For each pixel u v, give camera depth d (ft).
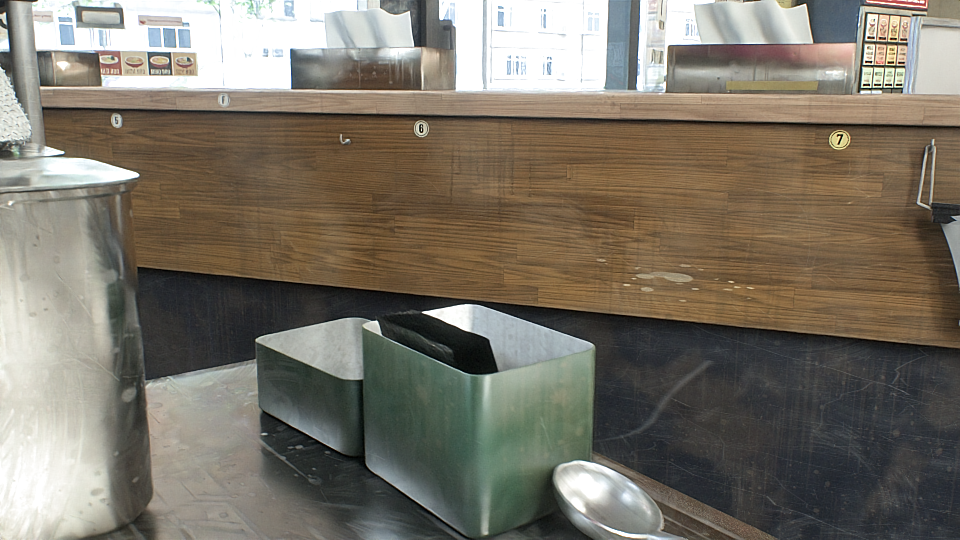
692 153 3.944
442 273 4.514
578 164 4.143
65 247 1.269
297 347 1.995
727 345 4.157
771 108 3.750
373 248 4.630
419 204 4.483
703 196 3.964
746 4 4.160
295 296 4.987
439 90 4.728
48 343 1.279
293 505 1.502
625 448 4.447
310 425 1.765
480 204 4.362
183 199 5.014
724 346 4.163
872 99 3.604
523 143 4.219
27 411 1.278
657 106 3.920
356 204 4.615
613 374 4.392
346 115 4.532
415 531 1.417
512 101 4.157
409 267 4.576
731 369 4.173
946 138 3.570
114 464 1.371
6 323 1.240
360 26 4.869
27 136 1.720
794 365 4.064
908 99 3.557
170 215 5.070
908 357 3.879
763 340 4.092
